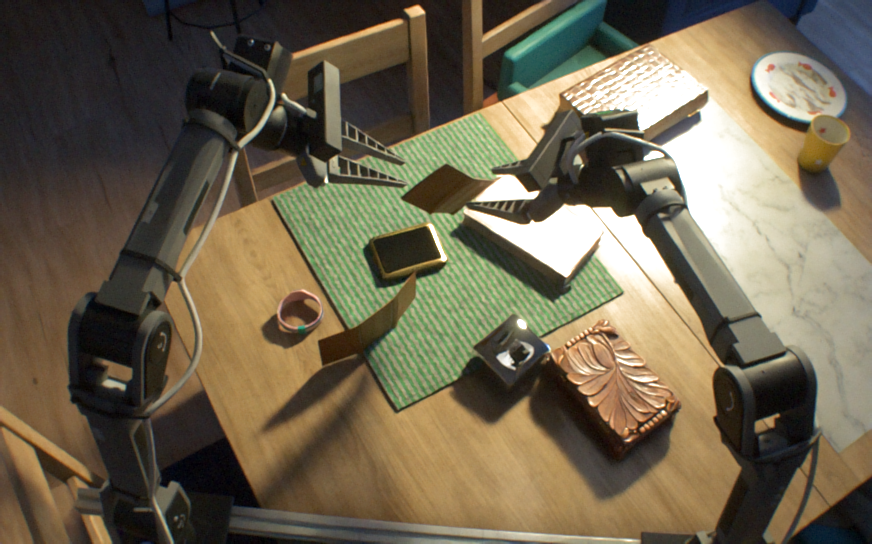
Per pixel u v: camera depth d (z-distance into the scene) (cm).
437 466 117.6
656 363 127.7
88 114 252.5
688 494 116.2
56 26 274.7
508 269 135.8
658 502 115.5
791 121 157.5
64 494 187.2
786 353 78.4
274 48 93.2
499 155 149.0
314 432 119.7
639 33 249.5
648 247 139.7
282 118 96.8
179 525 95.8
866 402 124.7
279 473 116.1
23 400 199.6
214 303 130.9
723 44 168.9
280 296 132.0
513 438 120.3
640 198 92.4
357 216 140.6
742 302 82.0
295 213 140.5
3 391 200.6
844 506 142.1
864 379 127.0
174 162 84.1
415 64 155.2
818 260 139.4
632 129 97.6
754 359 77.6
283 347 127.1
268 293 132.2
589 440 120.5
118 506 93.8
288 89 145.7
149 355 77.5
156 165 242.0
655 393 119.5
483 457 118.6
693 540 93.2
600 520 113.9
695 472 118.1
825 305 134.4
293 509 113.4
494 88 263.5
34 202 233.2
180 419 199.0
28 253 223.6
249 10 280.7
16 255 223.0
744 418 76.3
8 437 103.0
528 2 287.6
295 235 138.0
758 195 146.8
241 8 281.2
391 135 166.2
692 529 113.4
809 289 136.1
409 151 148.8
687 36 169.7
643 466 118.4
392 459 117.9
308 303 131.5
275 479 115.6
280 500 114.0
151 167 241.5
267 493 114.5
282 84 96.9
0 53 267.1
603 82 153.1
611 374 120.9
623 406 118.1
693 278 84.5
